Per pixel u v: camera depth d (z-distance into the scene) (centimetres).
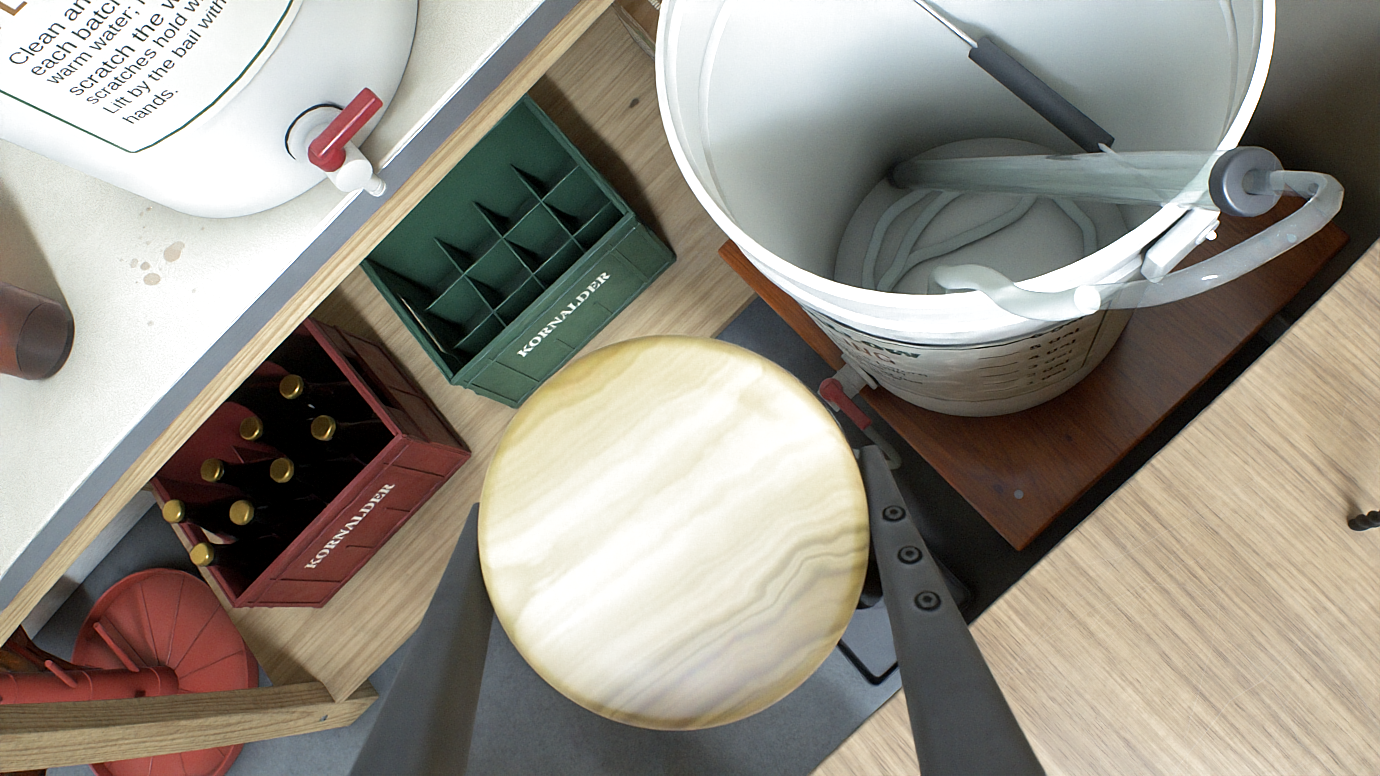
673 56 58.2
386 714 14.3
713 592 16.0
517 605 16.4
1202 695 39.9
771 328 143.0
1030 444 89.7
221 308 69.9
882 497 16.0
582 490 16.3
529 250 141.0
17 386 74.3
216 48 55.4
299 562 130.3
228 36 55.5
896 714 43.0
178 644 160.6
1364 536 39.3
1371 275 40.9
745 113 70.1
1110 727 40.6
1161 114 71.8
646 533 16.1
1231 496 41.0
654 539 16.1
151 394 70.3
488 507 16.5
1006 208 93.6
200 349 69.9
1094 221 91.2
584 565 16.2
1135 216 86.2
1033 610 42.3
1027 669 41.9
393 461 127.6
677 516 16.1
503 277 141.9
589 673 16.2
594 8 76.3
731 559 16.0
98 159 59.9
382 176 69.1
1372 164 80.7
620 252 126.7
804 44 73.4
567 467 16.3
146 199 73.8
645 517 16.1
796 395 16.0
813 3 70.8
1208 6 57.4
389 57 67.1
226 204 68.2
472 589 16.3
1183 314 88.2
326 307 152.6
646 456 16.1
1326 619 39.1
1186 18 61.3
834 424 16.0
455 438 140.4
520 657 144.5
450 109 68.8
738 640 15.9
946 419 92.2
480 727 144.3
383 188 67.0
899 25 77.7
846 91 81.9
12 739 92.8
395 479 131.7
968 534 130.3
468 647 15.7
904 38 79.4
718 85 65.0
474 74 68.0
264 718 128.0
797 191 83.2
